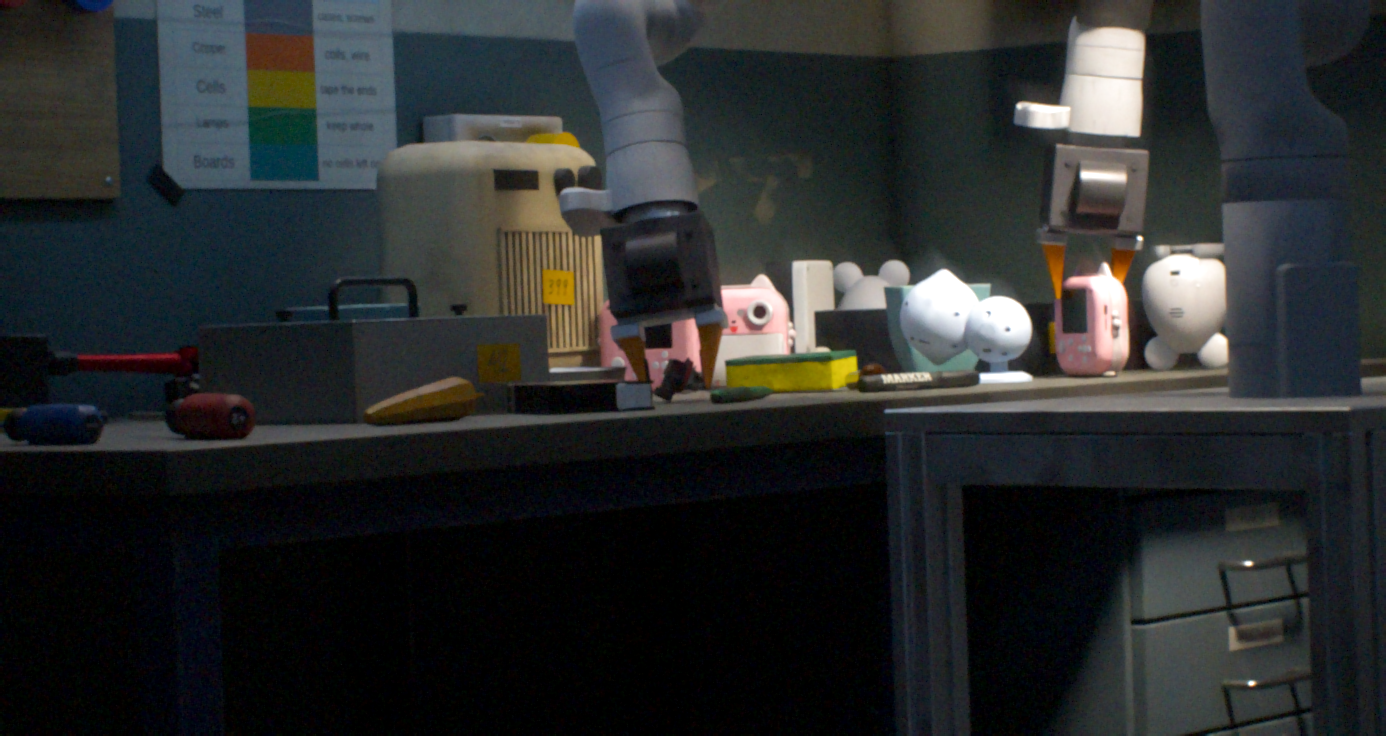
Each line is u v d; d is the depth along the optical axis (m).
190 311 3.221
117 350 3.153
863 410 2.857
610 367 3.037
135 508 2.348
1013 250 3.958
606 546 3.657
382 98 3.414
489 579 3.521
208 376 2.793
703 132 3.790
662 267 2.946
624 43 2.997
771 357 3.136
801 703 3.536
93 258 3.134
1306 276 2.577
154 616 2.341
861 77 4.007
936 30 4.013
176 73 3.210
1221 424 2.407
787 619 3.543
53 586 3.093
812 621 3.524
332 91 3.362
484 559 3.516
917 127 4.034
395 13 3.431
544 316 2.859
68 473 2.344
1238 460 2.400
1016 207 3.954
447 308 3.128
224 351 2.780
